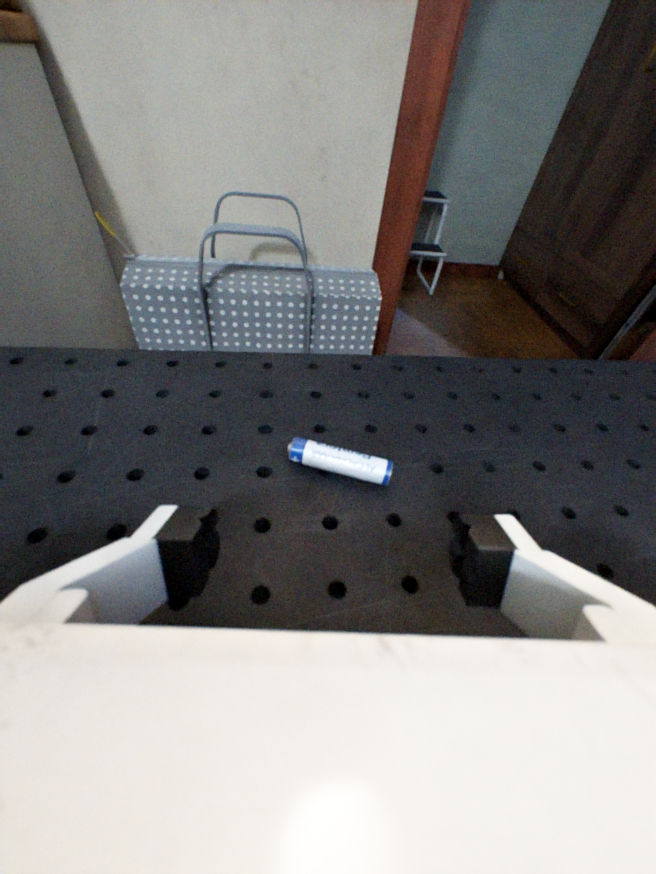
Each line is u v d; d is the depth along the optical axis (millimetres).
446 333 1774
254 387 183
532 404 196
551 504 150
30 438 148
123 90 535
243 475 145
